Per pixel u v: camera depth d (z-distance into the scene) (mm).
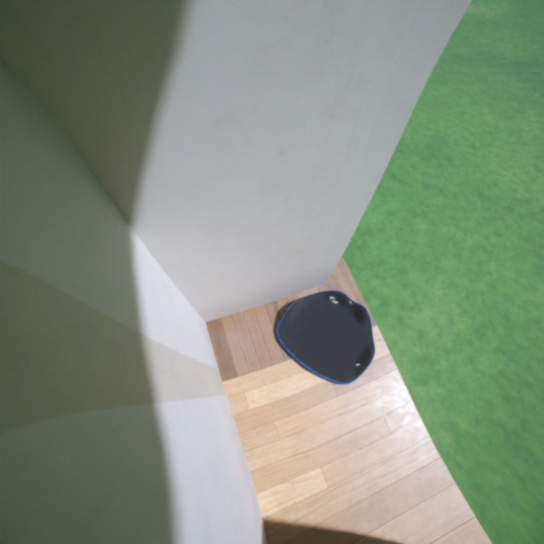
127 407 286
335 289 1352
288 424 1032
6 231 186
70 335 229
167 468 323
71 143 330
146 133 370
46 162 261
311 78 381
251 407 1066
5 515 144
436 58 408
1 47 239
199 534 355
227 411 965
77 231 299
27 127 244
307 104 424
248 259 844
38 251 216
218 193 545
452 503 893
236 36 295
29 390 168
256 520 754
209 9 261
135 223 529
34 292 198
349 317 1233
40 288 206
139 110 335
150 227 557
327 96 420
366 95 439
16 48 241
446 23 362
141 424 302
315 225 801
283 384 1119
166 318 606
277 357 1180
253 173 530
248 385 1115
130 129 354
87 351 248
